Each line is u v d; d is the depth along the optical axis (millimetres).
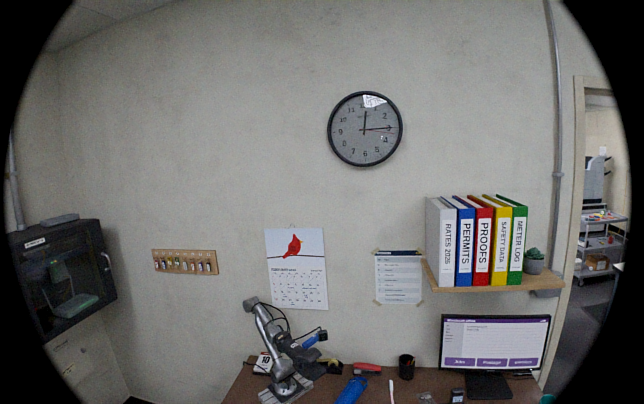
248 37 1213
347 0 1104
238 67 1247
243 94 1266
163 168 1424
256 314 1330
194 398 1719
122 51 1351
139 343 1722
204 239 1452
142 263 1575
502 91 1053
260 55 1218
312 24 1150
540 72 1006
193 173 1393
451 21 1041
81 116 1482
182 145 1376
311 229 1313
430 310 1281
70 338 1412
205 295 1520
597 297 2652
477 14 1015
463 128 1111
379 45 1115
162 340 1666
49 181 1461
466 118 1102
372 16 1098
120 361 1814
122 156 1466
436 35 1064
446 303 1260
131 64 1354
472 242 925
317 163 1258
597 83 943
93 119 1466
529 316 1058
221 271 1468
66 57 1438
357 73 1154
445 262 955
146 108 1381
